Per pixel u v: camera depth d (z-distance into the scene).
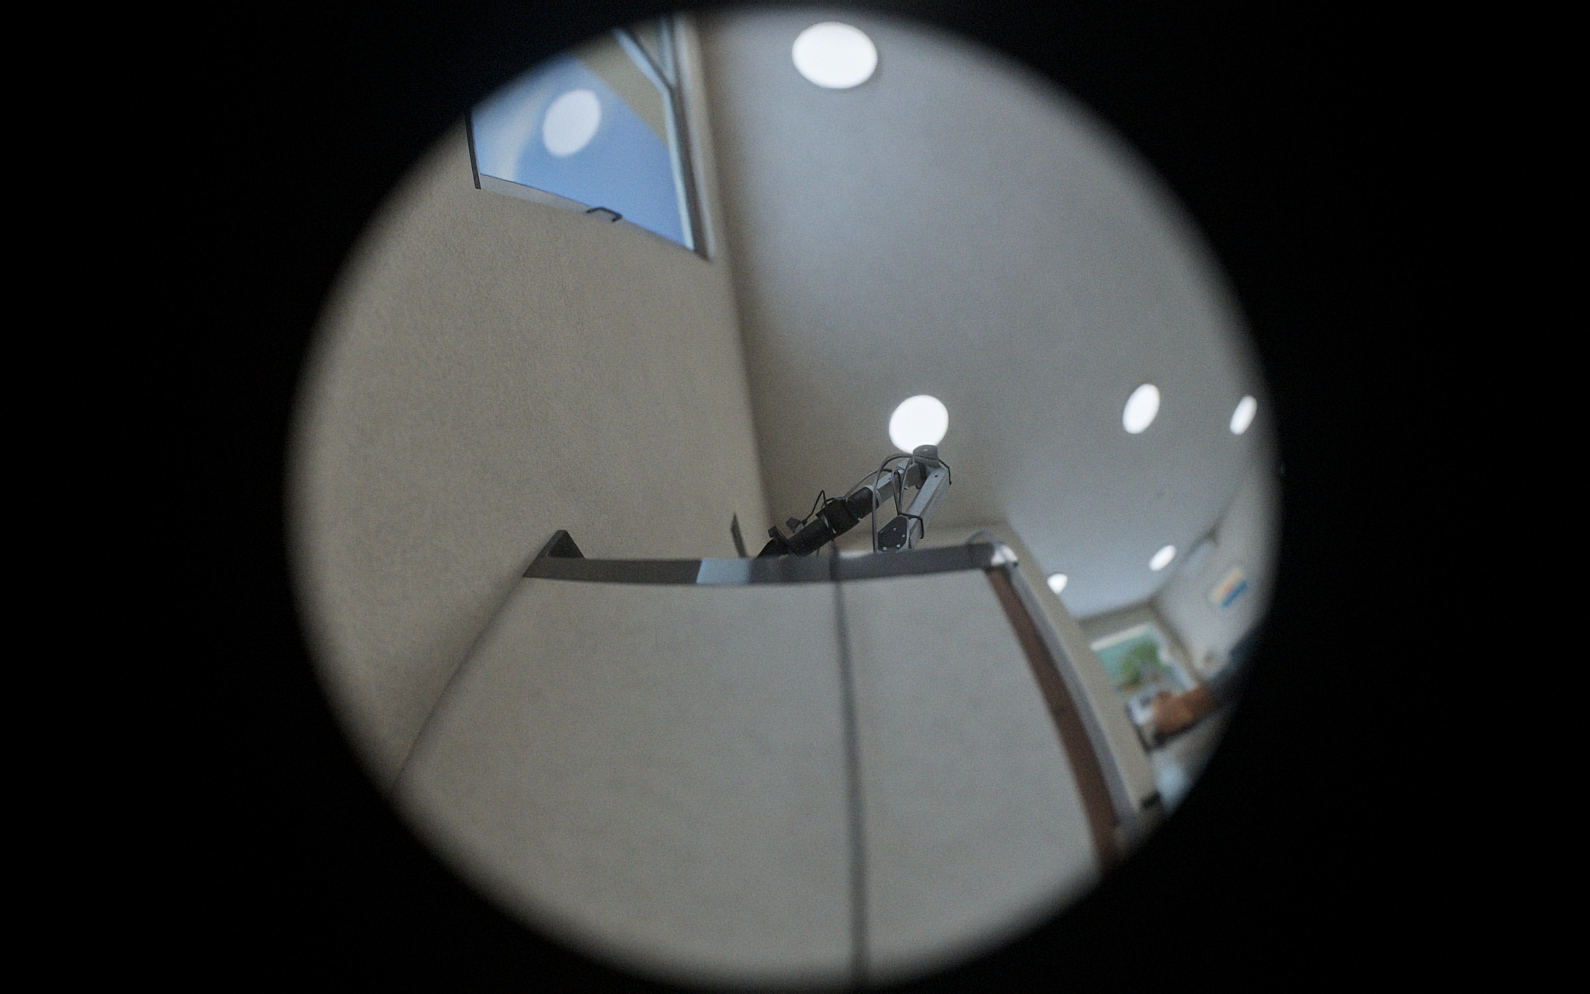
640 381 0.660
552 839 0.104
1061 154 0.878
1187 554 3.117
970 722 0.157
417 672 0.160
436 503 0.212
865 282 1.660
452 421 0.230
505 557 0.300
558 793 0.131
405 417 0.174
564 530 0.396
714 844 0.116
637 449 0.649
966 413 2.146
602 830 0.116
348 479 0.120
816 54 0.736
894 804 0.127
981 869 0.083
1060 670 1.535
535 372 0.351
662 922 0.074
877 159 1.172
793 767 0.154
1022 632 0.202
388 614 0.146
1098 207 1.019
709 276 1.182
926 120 0.965
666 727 0.179
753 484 2.030
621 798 0.136
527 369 0.336
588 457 0.481
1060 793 0.101
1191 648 2.754
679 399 0.890
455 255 0.188
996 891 0.070
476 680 0.197
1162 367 1.571
